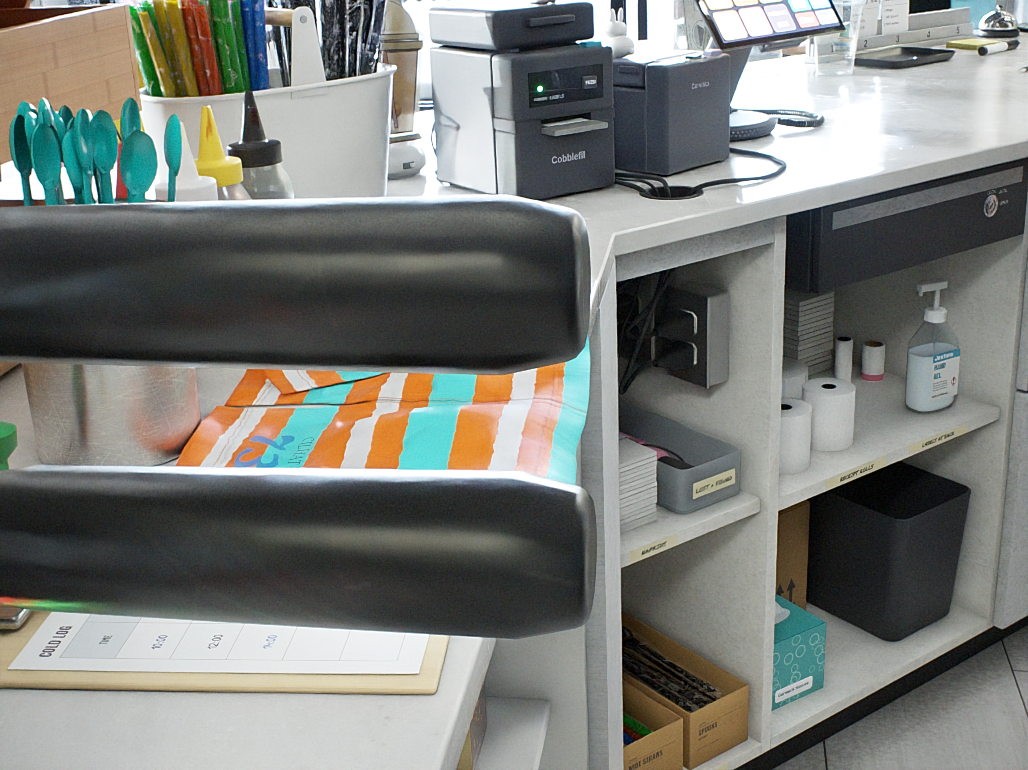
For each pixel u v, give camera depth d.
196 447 0.847
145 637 0.634
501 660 1.316
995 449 1.953
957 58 2.476
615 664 1.426
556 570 0.204
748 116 1.838
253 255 0.194
